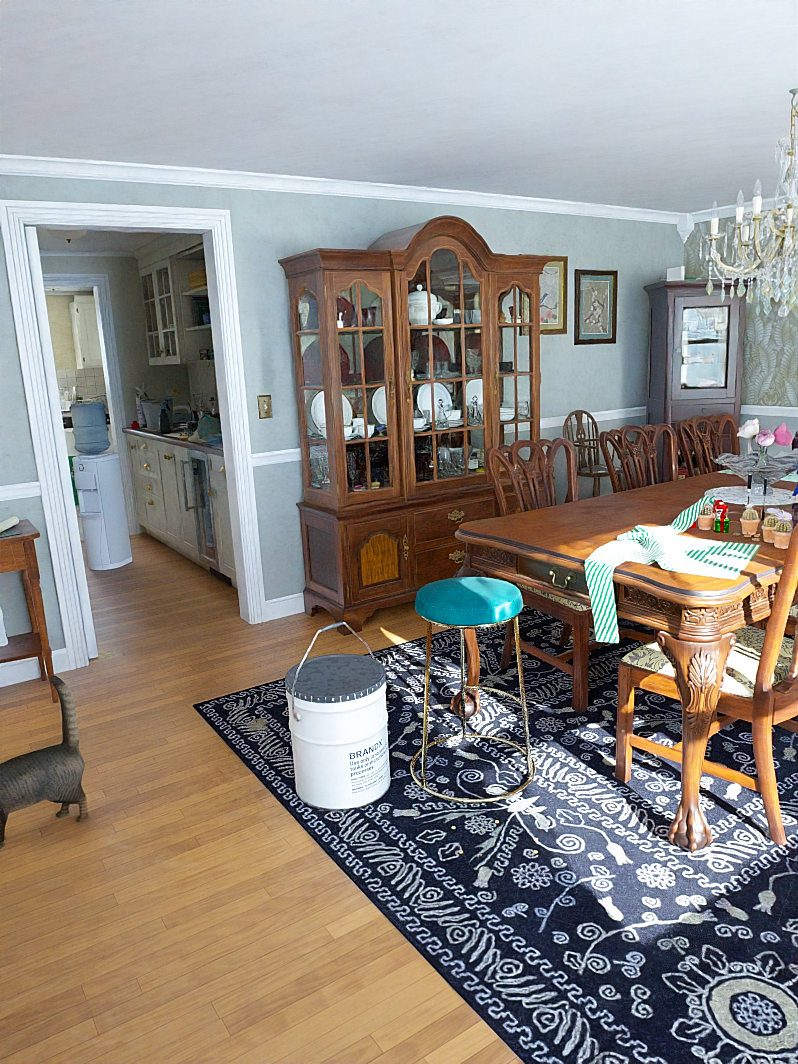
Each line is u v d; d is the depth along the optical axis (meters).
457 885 2.020
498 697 3.100
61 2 1.772
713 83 2.593
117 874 2.129
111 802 2.487
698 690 1.963
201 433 4.731
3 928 1.930
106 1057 1.549
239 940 1.865
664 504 2.963
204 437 4.742
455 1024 1.598
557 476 5.212
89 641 3.676
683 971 1.694
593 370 5.228
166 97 2.491
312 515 3.988
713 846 2.115
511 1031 1.568
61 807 2.417
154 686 3.373
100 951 1.844
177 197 3.499
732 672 2.171
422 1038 1.568
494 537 2.607
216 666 3.563
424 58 2.273
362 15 1.952
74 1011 1.667
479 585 2.435
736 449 4.064
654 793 2.383
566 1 1.918
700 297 4.844
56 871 2.150
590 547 2.401
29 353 3.258
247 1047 1.564
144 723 3.030
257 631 3.993
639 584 2.087
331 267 3.526
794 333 4.960
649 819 2.254
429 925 1.881
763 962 1.708
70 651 3.577
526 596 3.130
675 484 3.352
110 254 5.879
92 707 3.191
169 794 2.521
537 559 2.423
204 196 3.566
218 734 2.907
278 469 4.036
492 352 4.119
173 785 2.575
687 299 4.850
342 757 2.334
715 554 2.247
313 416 3.993
